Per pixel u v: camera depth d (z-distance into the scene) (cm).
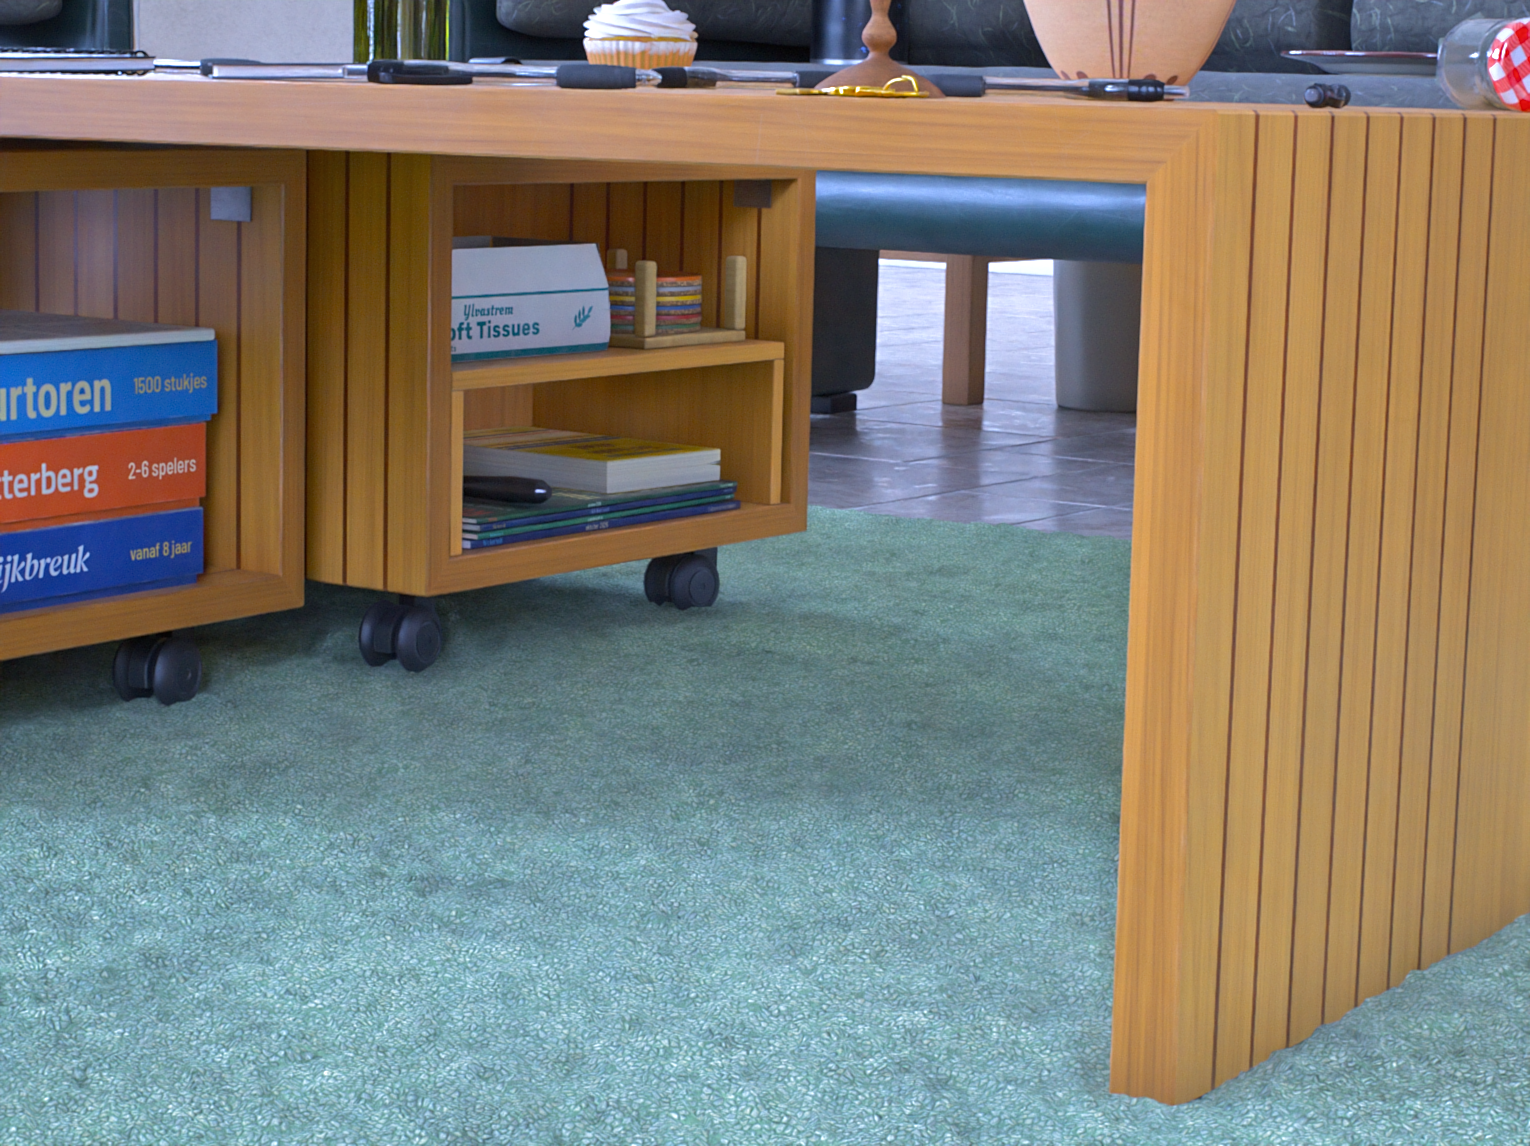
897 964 141.6
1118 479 329.1
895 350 480.3
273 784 173.9
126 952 140.2
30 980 135.5
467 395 252.2
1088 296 394.5
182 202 198.4
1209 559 121.8
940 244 294.4
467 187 250.1
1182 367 120.5
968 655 219.2
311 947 141.7
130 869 155.3
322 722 192.3
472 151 137.5
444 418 203.6
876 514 288.9
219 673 205.2
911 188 292.8
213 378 192.7
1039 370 452.6
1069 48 171.1
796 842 164.7
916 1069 127.0
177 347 190.0
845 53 330.6
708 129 130.9
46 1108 119.4
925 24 354.2
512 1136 118.3
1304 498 128.4
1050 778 179.4
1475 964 144.3
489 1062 125.5
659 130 132.2
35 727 186.3
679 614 232.6
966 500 309.5
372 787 173.6
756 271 235.6
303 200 195.5
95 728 187.5
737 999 134.2
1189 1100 125.1
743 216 235.8
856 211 296.5
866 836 165.5
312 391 207.6
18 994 133.2
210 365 192.4
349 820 165.7
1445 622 142.1
